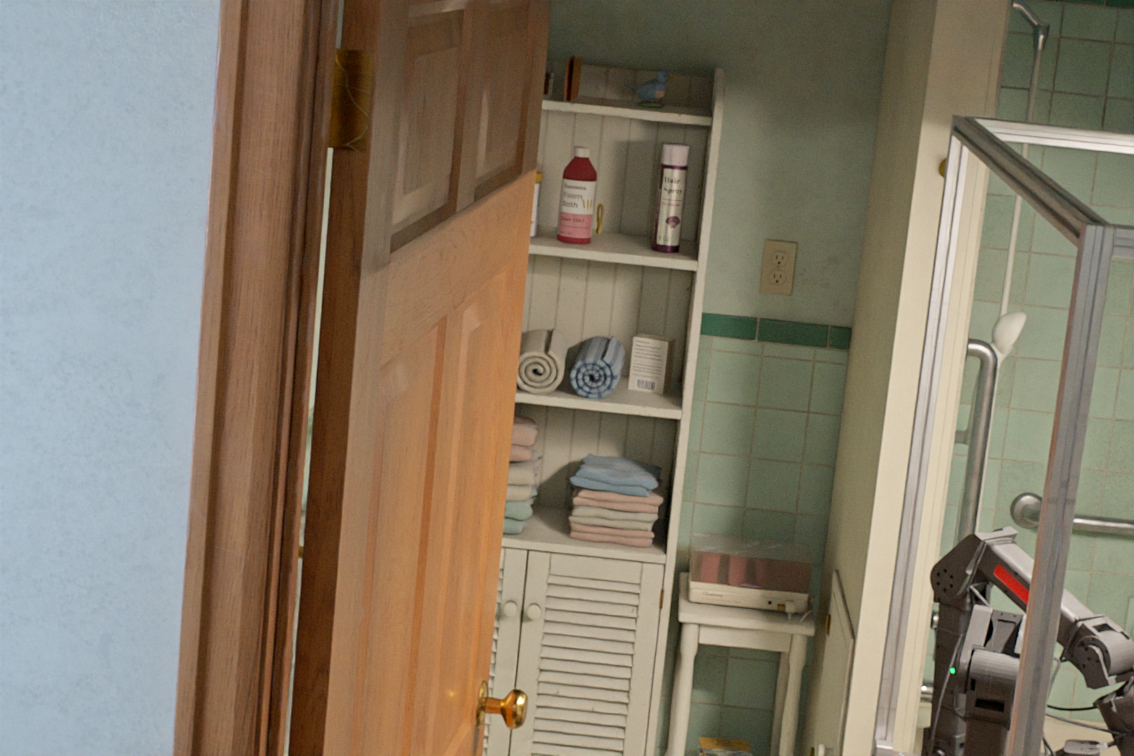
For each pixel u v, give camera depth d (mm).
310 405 3639
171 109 1928
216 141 1913
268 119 1912
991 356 4120
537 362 4626
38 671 2031
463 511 2785
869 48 4754
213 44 1915
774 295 4864
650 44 4773
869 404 4370
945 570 3269
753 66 4772
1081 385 2349
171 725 2035
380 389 2244
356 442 2138
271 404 1962
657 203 4614
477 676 3048
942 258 3573
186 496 1993
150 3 1911
